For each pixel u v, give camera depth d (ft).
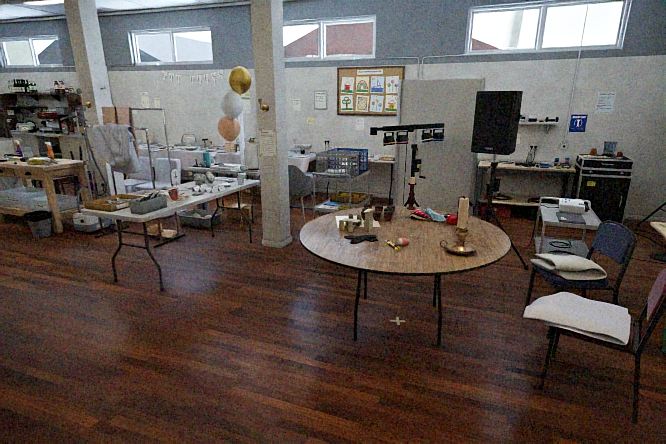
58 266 14.208
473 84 15.459
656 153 18.894
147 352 9.409
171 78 27.383
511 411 7.673
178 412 7.622
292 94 24.564
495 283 12.968
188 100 27.378
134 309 11.318
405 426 7.301
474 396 8.045
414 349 9.528
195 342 9.786
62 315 11.021
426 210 10.868
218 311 11.205
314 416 7.518
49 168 16.869
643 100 18.553
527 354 9.378
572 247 14.693
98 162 18.342
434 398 7.981
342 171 15.273
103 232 17.340
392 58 21.939
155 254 15.299
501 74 20.281
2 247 16.000
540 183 20.938
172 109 28.044
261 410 7.661
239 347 9.587
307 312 11.157
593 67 18.885
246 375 8.622
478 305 11.578
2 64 32.864
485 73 20.523
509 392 8.164
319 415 7.542
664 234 9.901
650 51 18.026
